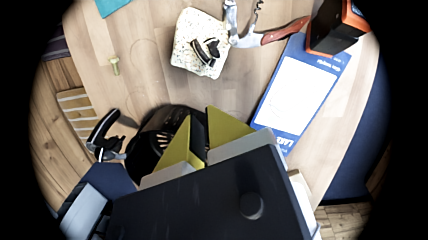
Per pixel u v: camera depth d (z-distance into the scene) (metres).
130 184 1.789
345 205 1.465
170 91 0.301
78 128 0.709
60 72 0.612
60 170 0.680
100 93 0.318
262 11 0.217
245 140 0.068
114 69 0.276
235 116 0.316
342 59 0.232
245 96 0.292
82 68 0.290
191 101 0.308
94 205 1.827
